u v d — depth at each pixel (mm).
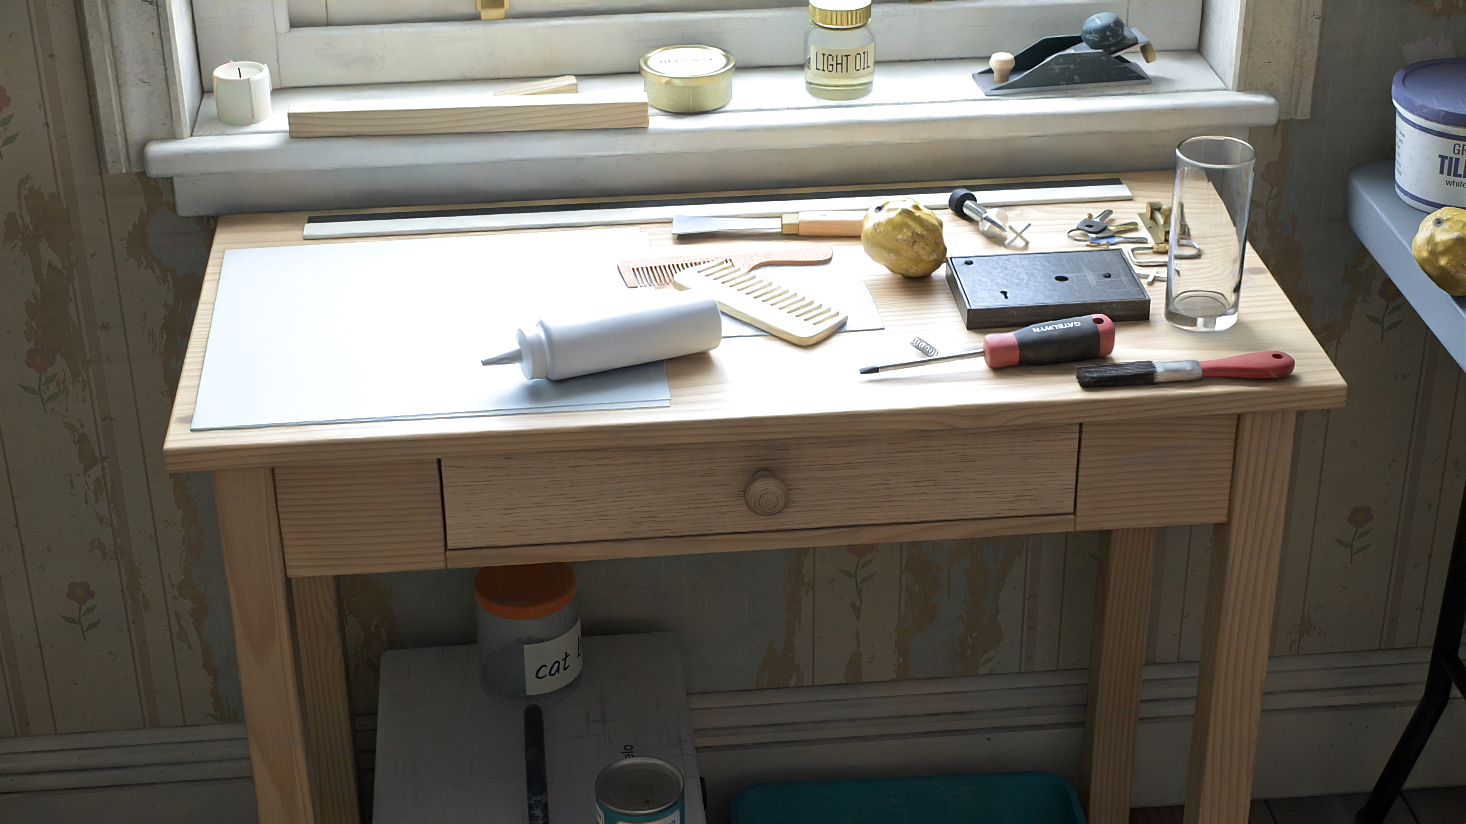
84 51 2092
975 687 2509
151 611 2379
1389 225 2098
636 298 1976
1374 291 2333
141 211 2170
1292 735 2566
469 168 2165
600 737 2237
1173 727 2546
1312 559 2482
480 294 1986
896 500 1879
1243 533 1916
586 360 1827
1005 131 2170
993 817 2507
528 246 2070
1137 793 2585
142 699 2430
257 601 1859
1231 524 1912
